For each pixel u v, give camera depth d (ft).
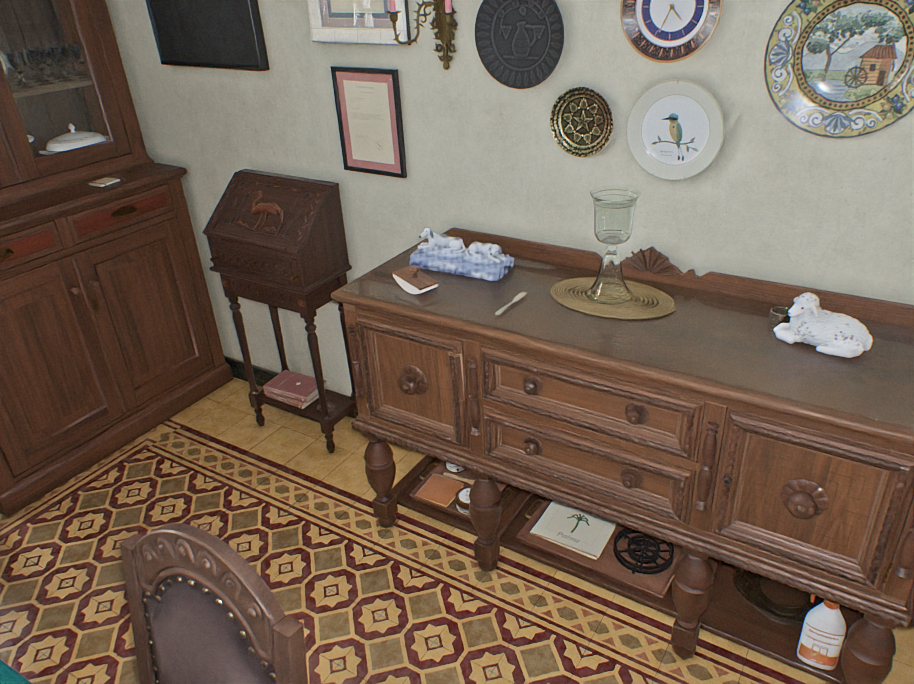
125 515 8.729
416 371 6.852
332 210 8.418
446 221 7.920
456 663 6.738
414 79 7.343
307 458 9.525
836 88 5.432
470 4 6.679
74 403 9.237
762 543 5.587
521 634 6.981
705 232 6.455
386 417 7.294
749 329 5.898
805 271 6.155
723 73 5.815
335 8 7.444
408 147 7.752
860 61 5.283
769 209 6.086
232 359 11.264
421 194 7.938
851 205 5.752
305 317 8.572
